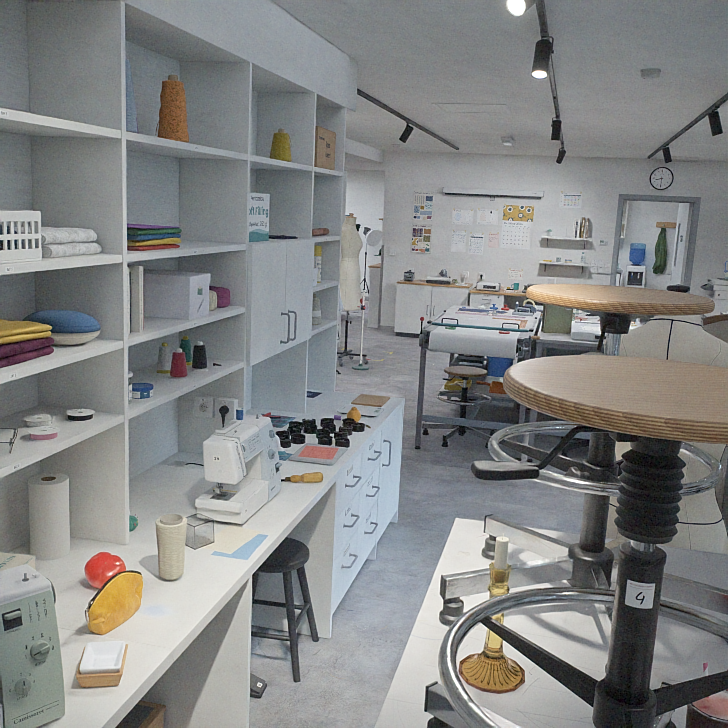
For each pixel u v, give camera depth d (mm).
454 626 1047
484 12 3295
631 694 943
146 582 2278
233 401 3316
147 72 2943
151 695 2584
